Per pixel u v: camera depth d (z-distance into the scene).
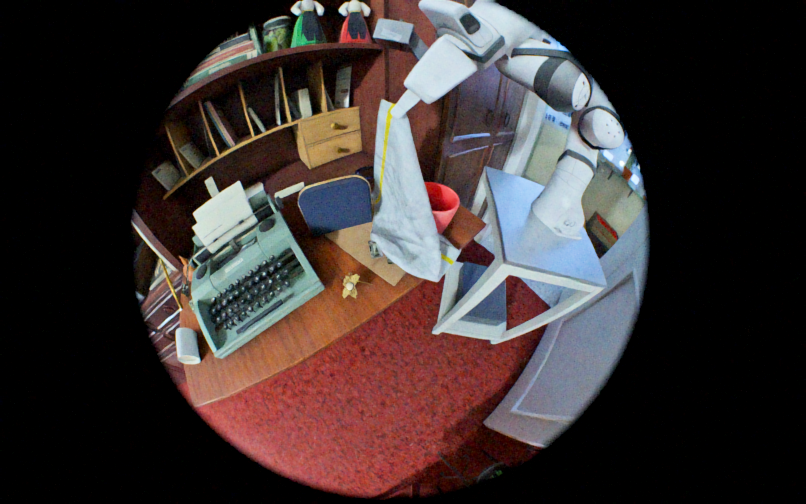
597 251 1.202
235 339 0.206
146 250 0.249
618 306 0.283
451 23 0.083
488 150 0.617
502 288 0.834
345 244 0.385
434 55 0.099
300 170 0.649
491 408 0.581
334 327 0.271
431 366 0.798
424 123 0.432
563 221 0.343
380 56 0.354
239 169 0.562
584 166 0.227
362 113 0.596
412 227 0.335
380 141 0.289
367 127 0.623
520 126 0.654
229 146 0.386
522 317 0.930
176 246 0.295
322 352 0.841
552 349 0.607
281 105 0.485
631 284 0.245
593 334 0.362
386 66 0.376
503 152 0.736
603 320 0.344
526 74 0.123
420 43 0.130
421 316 0.998
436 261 0.308
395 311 1.022
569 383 0.299
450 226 0.427
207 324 0.199
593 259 0.296
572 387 0.266
